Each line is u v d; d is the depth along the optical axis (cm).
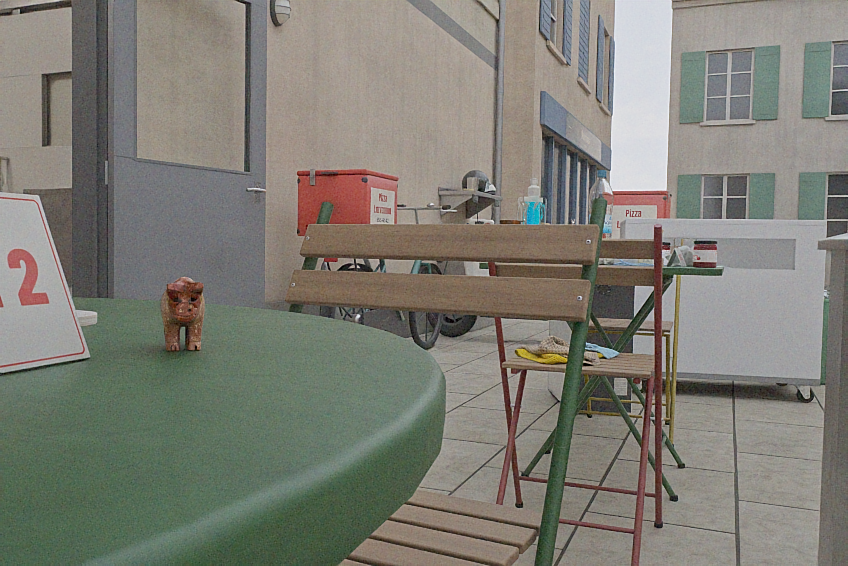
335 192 415.7
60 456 14.1
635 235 392.8
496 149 836.9
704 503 226.1
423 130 648.9
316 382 22.3
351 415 18.0
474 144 778.1
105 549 9.9
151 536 10.4
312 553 13.1
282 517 12.3
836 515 110.3
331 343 31.3
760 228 380.1
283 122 446.8
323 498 13.4
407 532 75.6
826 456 120.8
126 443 15.1
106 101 320.5
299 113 462.9
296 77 458.3
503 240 90.1
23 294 24.0
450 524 78.0
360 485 14.7
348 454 14.8
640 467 182.5
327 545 13.5
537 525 78.2
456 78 721.1
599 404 344.7
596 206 88.3
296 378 22.9
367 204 411.2
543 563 73.9
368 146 552.0
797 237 376.6
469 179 696.2
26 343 23.5
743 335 383.8
